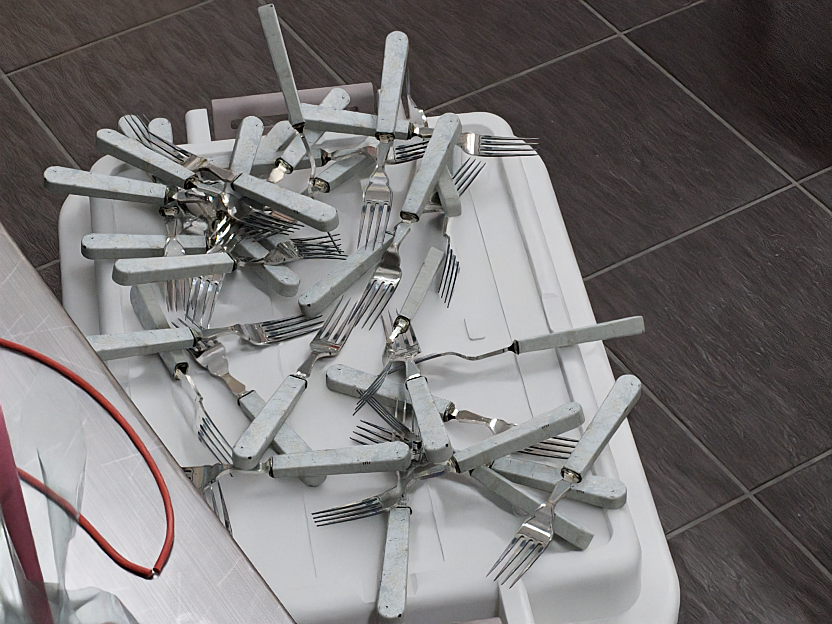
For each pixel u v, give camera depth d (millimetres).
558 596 1337
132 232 1576
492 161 1631
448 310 1514
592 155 2165
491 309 1515
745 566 1776
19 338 726
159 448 689
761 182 2132
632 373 1943
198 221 1565
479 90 2247
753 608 1744
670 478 1847
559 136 2188
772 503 1825
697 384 1929
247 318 1511
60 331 729
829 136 2183
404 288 1531
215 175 1553
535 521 1347
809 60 2276
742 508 1822
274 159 1589
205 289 1533
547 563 1336
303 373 1449
